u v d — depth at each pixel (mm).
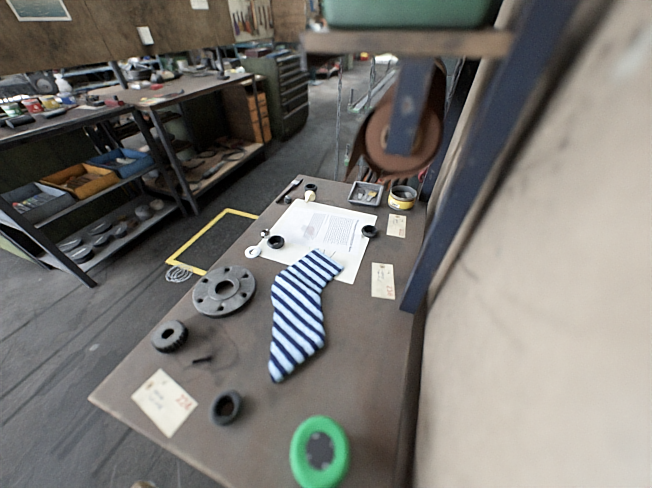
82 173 1628
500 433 162
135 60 4595
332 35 218
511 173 253
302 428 256
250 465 297
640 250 104
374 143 285
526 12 170
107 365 1193
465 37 189
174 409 339
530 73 189
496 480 154
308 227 625
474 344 232
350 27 223
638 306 99
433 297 441
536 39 176
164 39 1985
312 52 250
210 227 1962
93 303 1451
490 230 267
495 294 218
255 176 2577
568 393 120
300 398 348
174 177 2183
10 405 1075
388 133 259
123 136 1941
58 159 1605
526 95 198
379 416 332
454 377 258
